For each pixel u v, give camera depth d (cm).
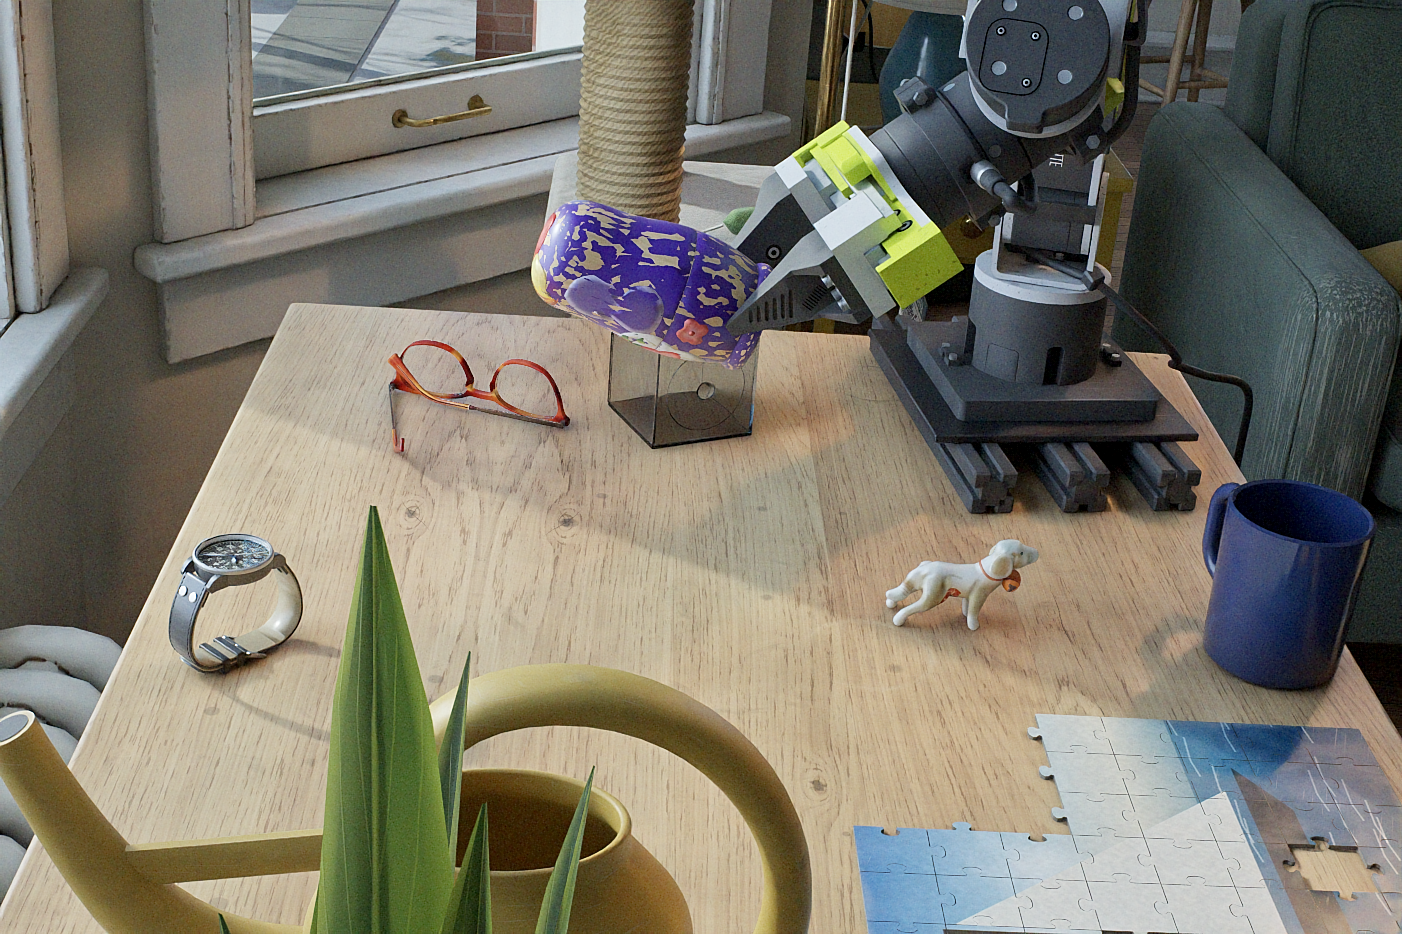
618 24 155.6
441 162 214.7
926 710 103.5
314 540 115.8
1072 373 132.3
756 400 139.3
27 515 174.1
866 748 99.9
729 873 89.7
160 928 69.2
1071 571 119.0
